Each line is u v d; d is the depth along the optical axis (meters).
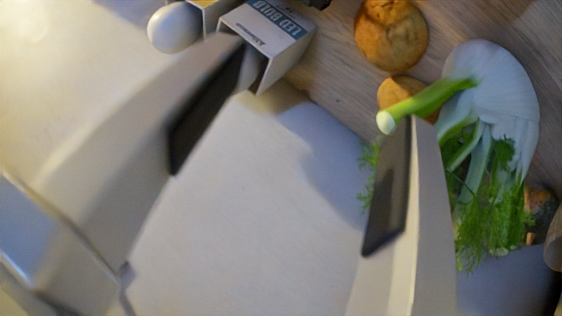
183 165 0.063
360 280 0.059
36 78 0.348
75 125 0.332
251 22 0.289
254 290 0.295
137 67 0.384
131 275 0.276
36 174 0.294
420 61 0.258
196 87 0.057
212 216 0.321
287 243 0.322
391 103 0.285
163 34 0.292
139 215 0.053
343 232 0.338
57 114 0.333
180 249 0.299
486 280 0.336
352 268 0.321
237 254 0.308
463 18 0.197
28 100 0.331
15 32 0.379
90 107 0.347
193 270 0.292
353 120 0.377
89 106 0.347
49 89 0.346
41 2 0.421
